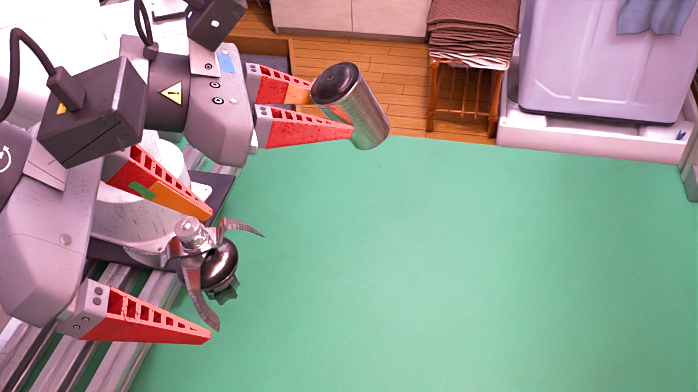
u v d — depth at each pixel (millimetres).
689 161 846
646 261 764
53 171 296
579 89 2182
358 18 2815
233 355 688
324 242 808
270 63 2963
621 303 720
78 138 273
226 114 427
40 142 271
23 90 357
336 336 701
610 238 795
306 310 729
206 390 657
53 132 269
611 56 2075
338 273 769
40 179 301
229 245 404
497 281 751
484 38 2122
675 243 784
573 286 741
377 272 768
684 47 1997
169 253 385
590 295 730
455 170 902
